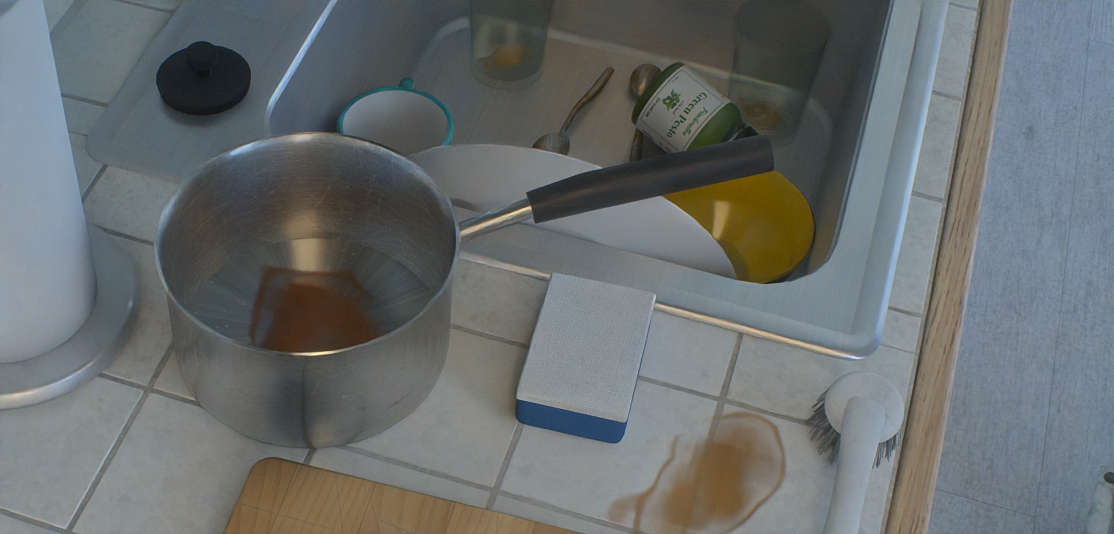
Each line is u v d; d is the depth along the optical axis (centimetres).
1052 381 206.8
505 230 97.2
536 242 96.6
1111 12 255.0
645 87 131.1
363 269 94.8
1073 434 201.5
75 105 104.0
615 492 85.9
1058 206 226.9
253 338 91.2
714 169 86.0
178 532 83.8
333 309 92.6
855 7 122.9
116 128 102.1
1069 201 227.6
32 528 83.7
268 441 86.9
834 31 125.6
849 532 80.5
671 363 91.4
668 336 92.6
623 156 126.2
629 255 96.1
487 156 95.9
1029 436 201.2
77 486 85.4
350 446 87.5
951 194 100.4
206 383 85.9
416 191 89.6
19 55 75.1
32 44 75.8
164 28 108.2
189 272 91.6
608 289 90.8
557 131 127.8
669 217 95.2
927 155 102.5
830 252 96.9
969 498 195.1
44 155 80.4
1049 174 230.9
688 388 90.4
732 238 119.6
